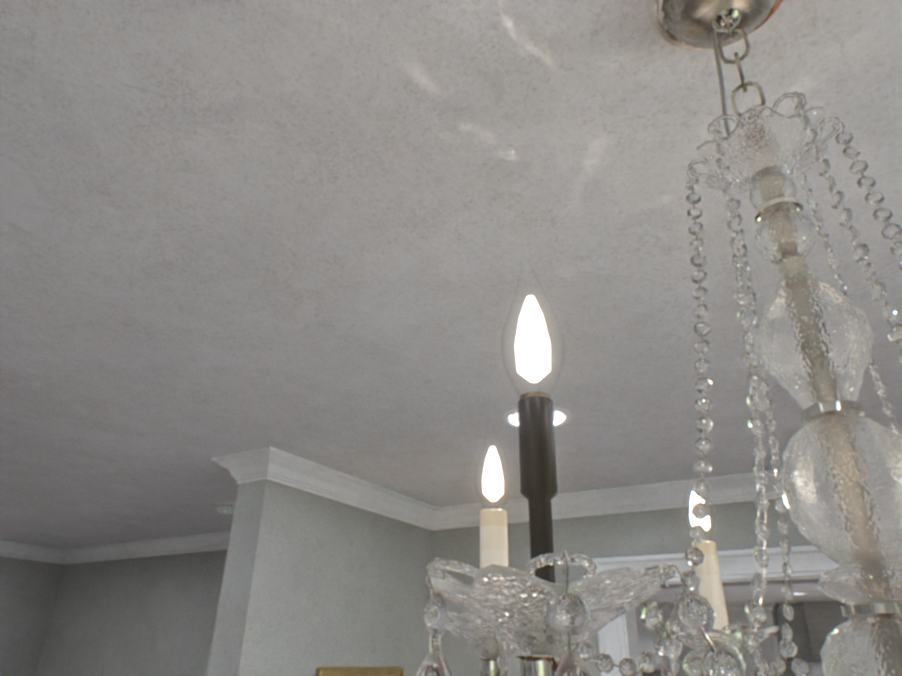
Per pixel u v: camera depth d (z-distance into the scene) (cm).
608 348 135.0
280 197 92.8
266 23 67.4
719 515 225.0
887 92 73.8
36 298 120.7
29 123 80.8
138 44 70.0
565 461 211.0
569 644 20.3
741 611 656.7
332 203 93.8
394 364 144.4
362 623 231.4
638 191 90.1
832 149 82.1
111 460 220.8
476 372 147.5
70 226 100.1
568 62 71.0
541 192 90.7
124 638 359.9
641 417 172.2
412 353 139.1
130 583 375.9
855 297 114.6
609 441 191.2
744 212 93.8
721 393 156.0
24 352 142.5
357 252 105.0
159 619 351.2
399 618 250.1
